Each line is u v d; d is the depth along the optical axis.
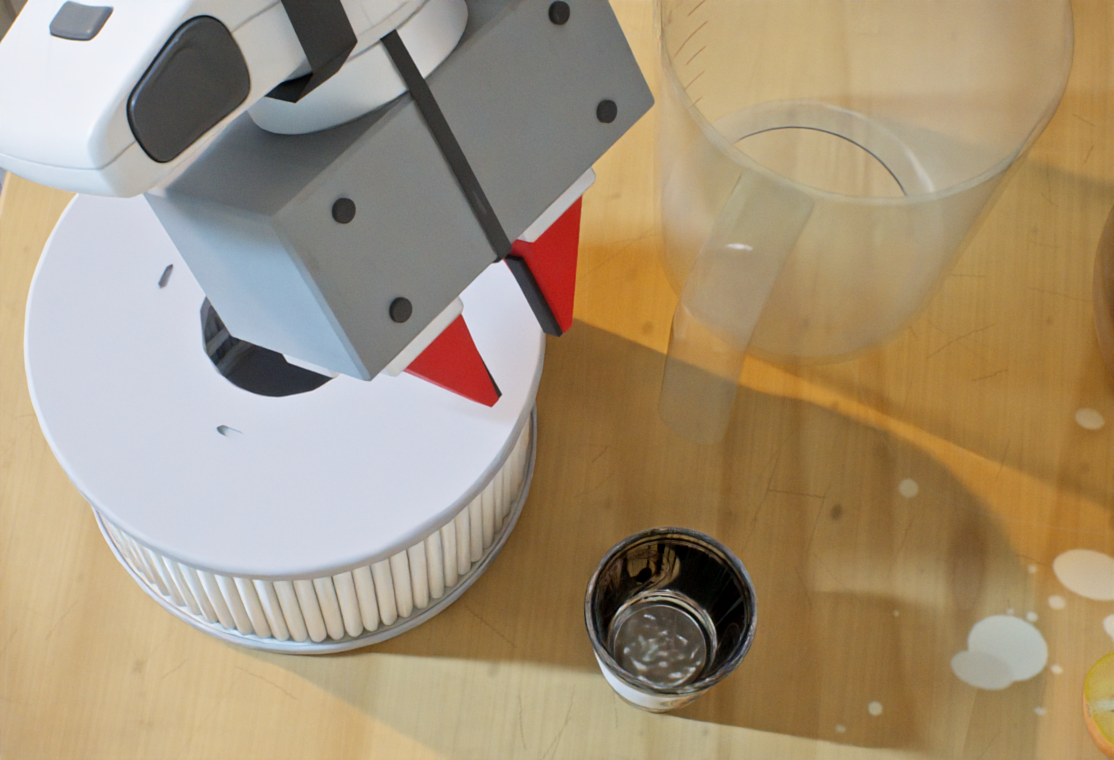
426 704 0.690
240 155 0.539
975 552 0.712
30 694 0.687
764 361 0.734
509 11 0.542
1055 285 0.747
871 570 0.709
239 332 0.572
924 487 0.720
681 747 0.687
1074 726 0.692
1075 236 0.754
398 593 0.668
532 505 0.714
